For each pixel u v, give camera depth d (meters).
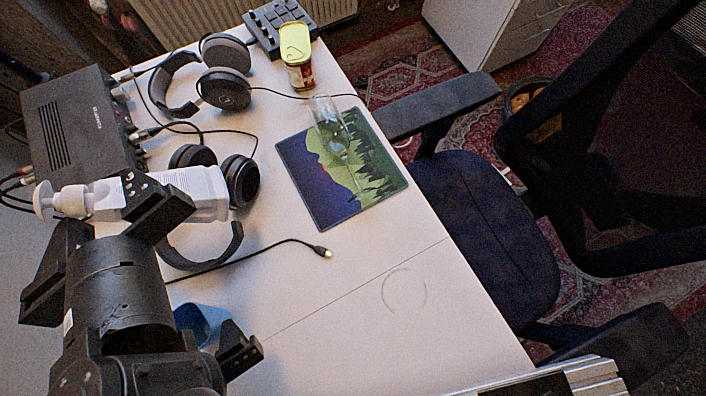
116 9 1.192
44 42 0.952
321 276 0.483
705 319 1.201
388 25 1.737
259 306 0.468
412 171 0.823
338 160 0.548
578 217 0.691
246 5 1.306
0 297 0.827
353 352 0.446
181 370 0.160
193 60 0.601
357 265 0.488
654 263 0.542
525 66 1.624
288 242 0.501
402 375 0.435
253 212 0.519
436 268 0.485
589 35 1.694
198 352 0.195
